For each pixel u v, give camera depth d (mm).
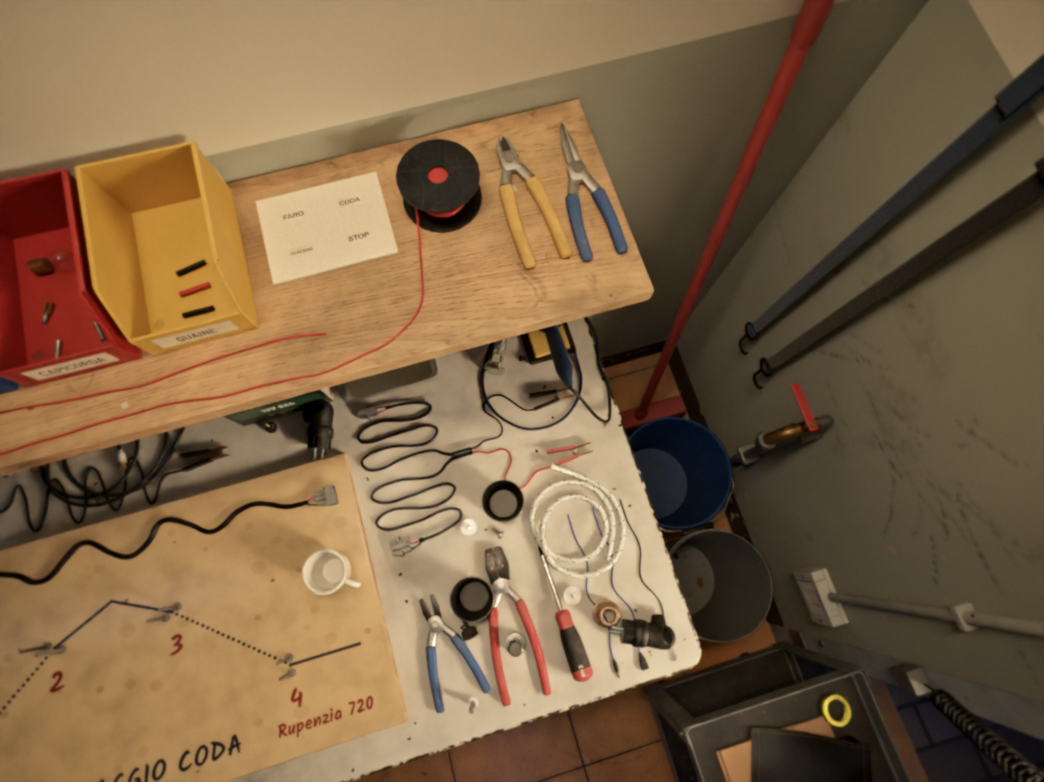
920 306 783
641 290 582
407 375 933
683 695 1401
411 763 1508
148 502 878
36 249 583
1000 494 746
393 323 571
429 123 614
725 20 597
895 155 756
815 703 1129
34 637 819
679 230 1029
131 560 845
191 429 910
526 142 624
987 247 670
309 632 822
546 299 578
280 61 498
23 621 824
